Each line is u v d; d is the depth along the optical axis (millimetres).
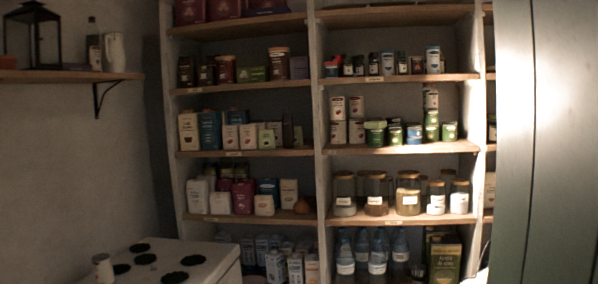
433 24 1684
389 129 1519
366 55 1823
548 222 301
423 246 1801
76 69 1233
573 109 254
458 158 1806
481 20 1343
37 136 1168
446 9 1360
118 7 1629
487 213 1486
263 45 1914
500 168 455
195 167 1882
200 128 1663
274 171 1999
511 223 405
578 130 247
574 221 251
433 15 1467
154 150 1966
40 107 1183
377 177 1552
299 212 1643
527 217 355
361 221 1546
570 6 243
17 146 1076
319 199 1571
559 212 279
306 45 1872
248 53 1935
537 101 327
